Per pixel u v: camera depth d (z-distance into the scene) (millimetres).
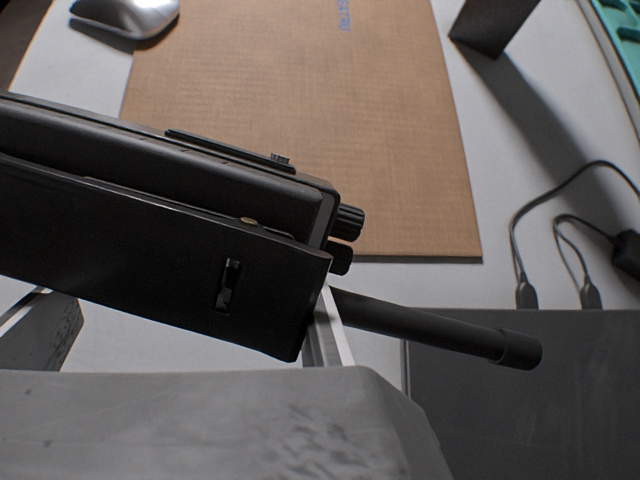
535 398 228
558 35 400
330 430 51
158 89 281
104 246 91
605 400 230
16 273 93
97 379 55
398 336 154
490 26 326
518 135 333
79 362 218
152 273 94
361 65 322
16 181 85
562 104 360
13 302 221
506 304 278
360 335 252
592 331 244
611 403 229
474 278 280
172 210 89
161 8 290
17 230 89
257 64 304
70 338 111
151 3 286
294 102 297
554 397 229
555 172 328
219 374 59
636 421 226
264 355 238
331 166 285
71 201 87
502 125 333
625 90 371
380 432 52
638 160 357
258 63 304
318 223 127
